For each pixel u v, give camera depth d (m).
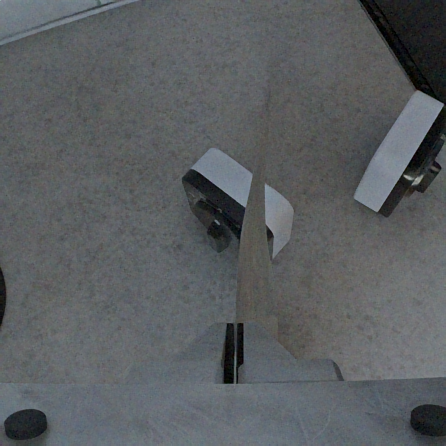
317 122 0.425
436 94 0.447
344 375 0.349
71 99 0.449
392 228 0.387
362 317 0.363
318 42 0.457
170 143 0.426
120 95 0.447
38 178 0.421
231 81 0.446
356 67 0.444
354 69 0.444
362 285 0.372
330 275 0.376
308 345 0.358
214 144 0.423
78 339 0.369
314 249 0.384
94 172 0.420
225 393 0.084
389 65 0.443
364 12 0.468
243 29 0.467
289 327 0.363
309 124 0.425
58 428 0.074
